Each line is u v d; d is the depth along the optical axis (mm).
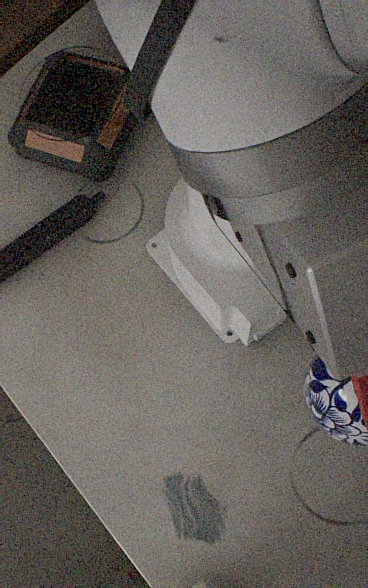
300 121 169
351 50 138
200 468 510
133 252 555
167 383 529
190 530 505
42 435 557
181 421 521
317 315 204
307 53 145
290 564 478
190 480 511
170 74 170
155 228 552
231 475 502
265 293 441
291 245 195
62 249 577
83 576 1421
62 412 554
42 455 1493
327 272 187
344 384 296
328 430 328
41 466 1490
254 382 507
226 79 162
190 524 506
